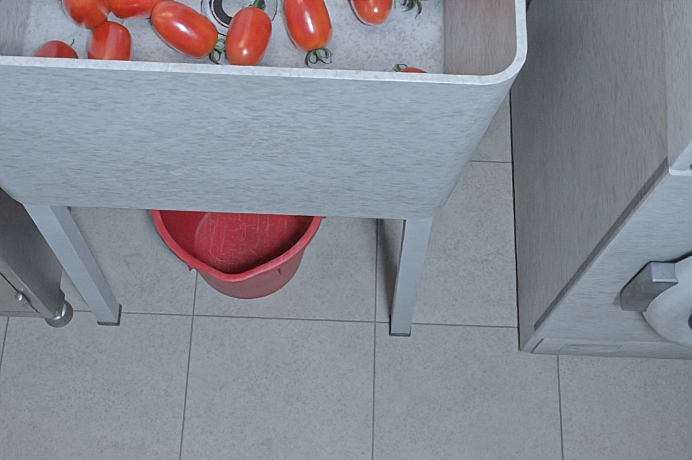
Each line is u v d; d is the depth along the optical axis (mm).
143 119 828
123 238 1624
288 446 1506
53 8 1120
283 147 878
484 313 1594
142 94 781
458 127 823
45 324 1565
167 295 1590
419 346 1571
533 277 1469
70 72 748
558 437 1523
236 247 1615
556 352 1532
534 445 1518
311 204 1025
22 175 969
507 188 1679
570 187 1262
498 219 1657
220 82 756
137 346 1556
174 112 812
